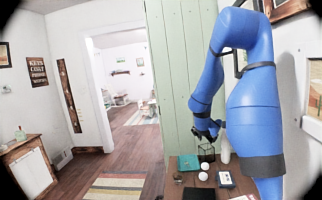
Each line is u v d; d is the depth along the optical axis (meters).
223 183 0.652
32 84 1.915
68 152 2.399
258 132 0.215
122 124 3.953
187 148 1.182
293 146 0.378
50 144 2.123
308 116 0.307
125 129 3.582
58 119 2.353
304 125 0.311
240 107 0.241
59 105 2.410
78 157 2.487
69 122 2.528
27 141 1.492
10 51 1.598
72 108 2.438
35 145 1.614
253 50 0.308
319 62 0.259
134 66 6.257
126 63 6.262
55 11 2.120
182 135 1.161
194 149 1.178
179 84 1.076
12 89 1.626
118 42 5.392
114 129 3.658
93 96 2.353
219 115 1.097
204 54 1.016
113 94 6.206
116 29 2.089
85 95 2.380
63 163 2.240
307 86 0.302
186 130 1.149
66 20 2.140
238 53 0.705
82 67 2.281
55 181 1.796
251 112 0.227
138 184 1.750
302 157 0.338
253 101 0.231
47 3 1.808
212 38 0.347
